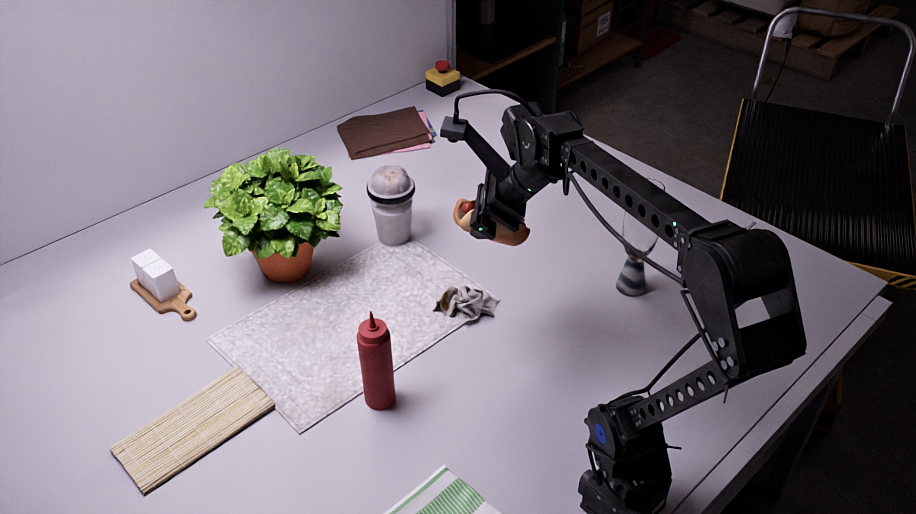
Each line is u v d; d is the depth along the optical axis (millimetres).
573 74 3555
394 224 1603
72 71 1526
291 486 1207
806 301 1529
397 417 1310
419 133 1977
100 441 1271
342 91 2031
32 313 1499
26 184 1567
